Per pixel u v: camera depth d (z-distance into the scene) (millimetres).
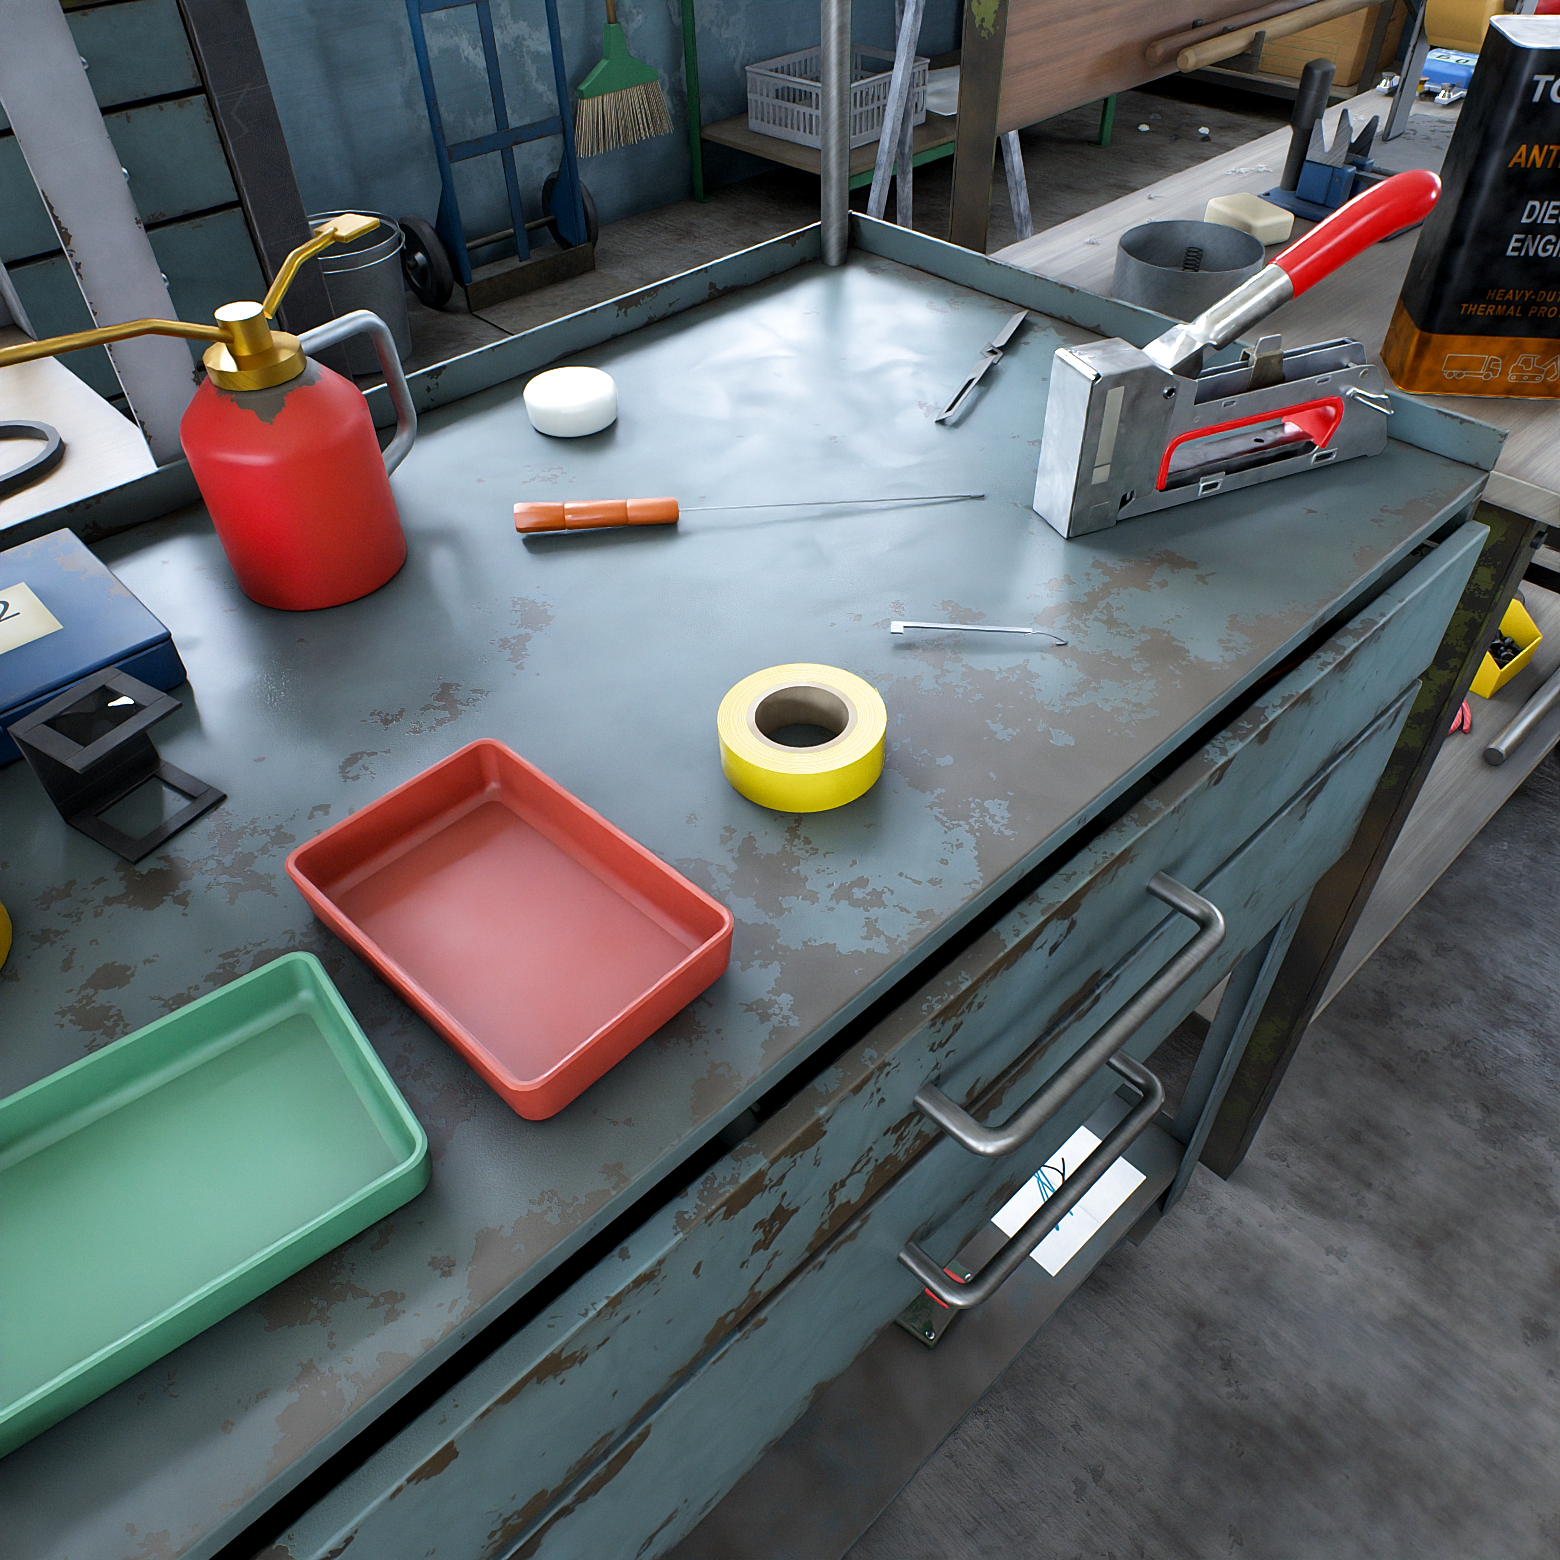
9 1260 318
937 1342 937
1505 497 693
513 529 575
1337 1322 1131
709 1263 363
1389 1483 1033
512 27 2807
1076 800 436
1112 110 3557
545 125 2738
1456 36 958
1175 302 832
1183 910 477
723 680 490
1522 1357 1105
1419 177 517
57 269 1829
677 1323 369
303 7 2488
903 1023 390
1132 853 451
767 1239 387
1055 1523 1017
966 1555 1002
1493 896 1497
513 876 411
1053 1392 1092
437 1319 307
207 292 1993
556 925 395
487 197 2971
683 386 679
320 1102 350
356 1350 302
